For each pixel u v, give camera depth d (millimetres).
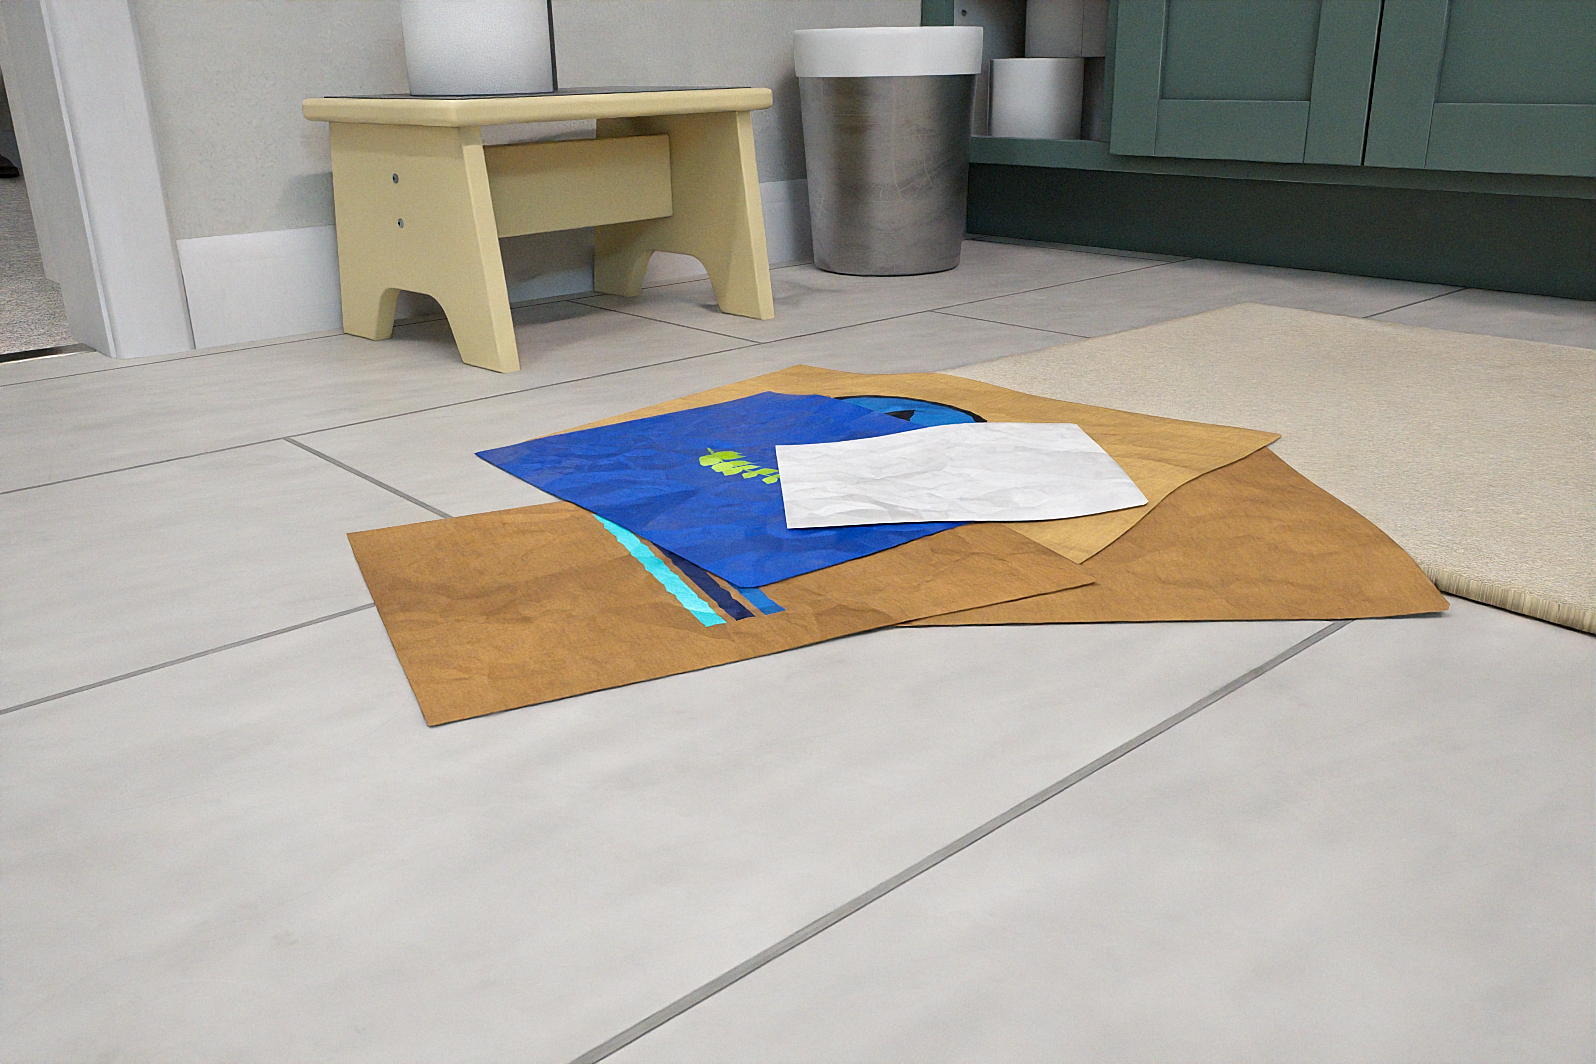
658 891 380
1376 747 451
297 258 1163
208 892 384
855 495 700
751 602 574
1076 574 595
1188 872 384
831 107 1370
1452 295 1257
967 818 414
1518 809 413
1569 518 646
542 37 1039
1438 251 1308
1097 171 1579
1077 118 1609
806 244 1554
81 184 1046
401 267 1077
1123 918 365
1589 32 1075
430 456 804
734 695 496
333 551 650
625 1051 319
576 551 638
